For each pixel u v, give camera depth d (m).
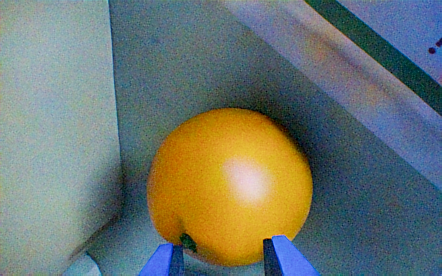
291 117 0.163
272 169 0.137
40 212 0.189
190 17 0.165
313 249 0.188
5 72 0.151
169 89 0.187
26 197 0.180
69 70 0.174
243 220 0.133
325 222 0.178
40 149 0.176
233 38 0.160
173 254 0.103
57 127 0.179
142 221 0.242
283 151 0.141
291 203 0.138
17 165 0.170
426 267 0.163
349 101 0.128
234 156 0.136
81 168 0.201
